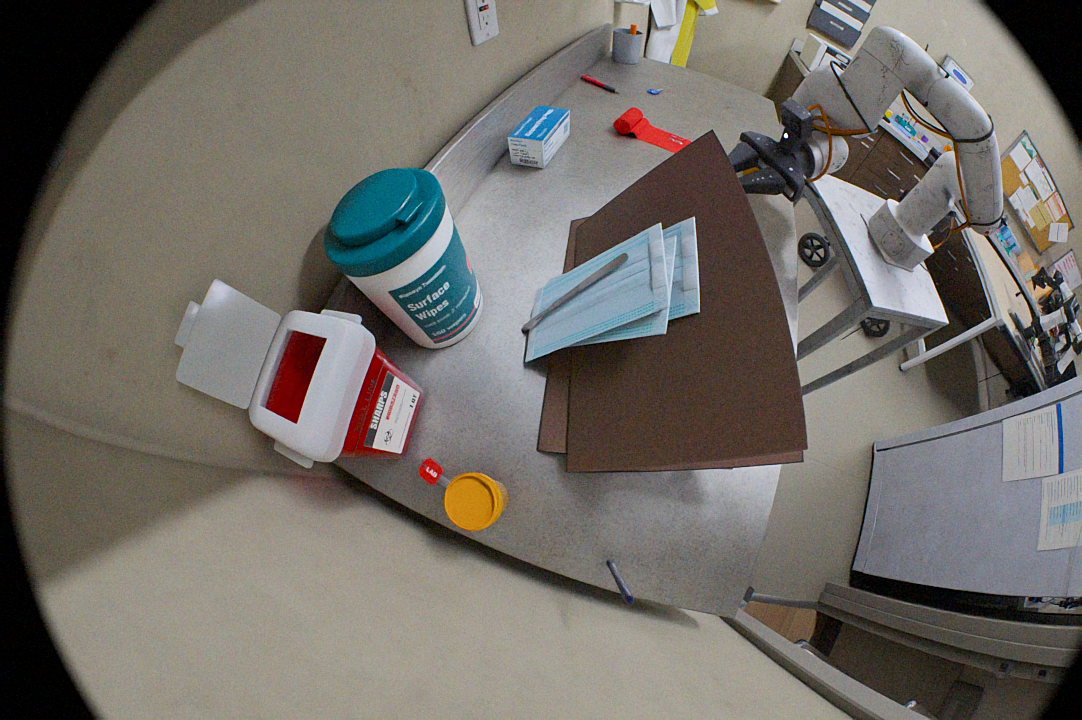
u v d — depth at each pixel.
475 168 0.406
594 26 0.510
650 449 0.240
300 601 0.119
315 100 0.148
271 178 0.156
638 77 0.562
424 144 0.316
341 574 0.174
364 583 0.181
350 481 0.406
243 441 0.216
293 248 0.216
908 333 0.496
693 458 0.209
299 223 0.210
